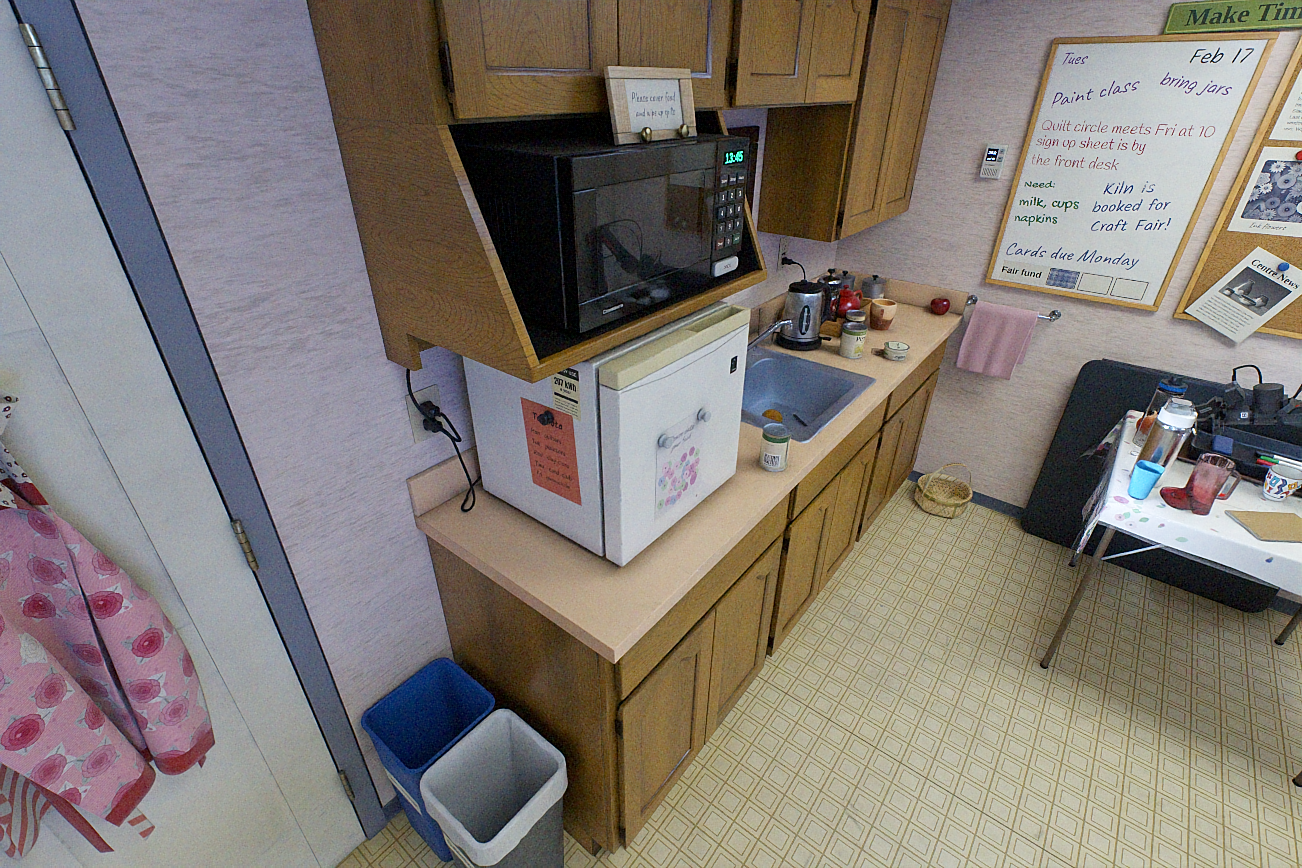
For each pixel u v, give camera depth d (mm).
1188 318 2223
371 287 1180
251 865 1390
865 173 2140
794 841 1667
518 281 1099
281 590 1224
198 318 977
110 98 823
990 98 2351
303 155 1021
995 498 2943
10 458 817
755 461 1648
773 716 1995
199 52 875
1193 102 2007
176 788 1189
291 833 1452
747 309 1335
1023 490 2848
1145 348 2353
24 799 969
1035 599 2456
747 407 2249
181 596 1082
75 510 925
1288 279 2027
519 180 998
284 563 1211
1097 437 2496
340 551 1317
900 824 1708
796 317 2282
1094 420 2481
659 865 1614
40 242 803
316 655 1338
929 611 2396
